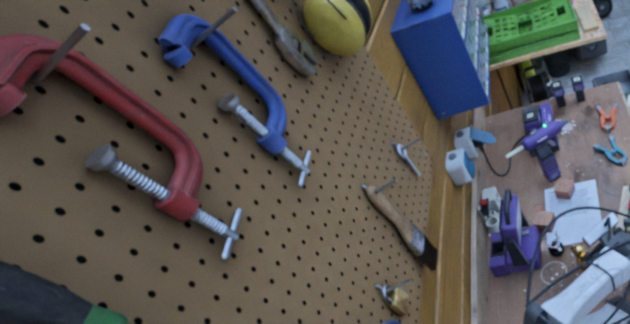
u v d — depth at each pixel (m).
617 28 3.670
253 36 0.458
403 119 0.861
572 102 1.635
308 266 0.483
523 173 1.456
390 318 0.646
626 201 1.276
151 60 0.327
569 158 1.452
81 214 0.256
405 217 0.779
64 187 0.249
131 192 0.293
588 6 1.927
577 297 0.719
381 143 0.741
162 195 0.303
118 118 0.292
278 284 0.429
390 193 0.738
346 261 0.563
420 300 0.766
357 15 0.577
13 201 0.221
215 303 0.348
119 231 0.279
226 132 0.396
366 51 0.748
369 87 0.734
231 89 0.412
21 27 0.238
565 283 1.172
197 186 0.335
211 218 0.343
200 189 0.355
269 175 0.447
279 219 0.450
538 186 1.405
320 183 0.539
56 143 0.249
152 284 0.296
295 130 0.507
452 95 1.094
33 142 0.236
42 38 0.237
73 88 0.264
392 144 0.783
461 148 1.167
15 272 0.198
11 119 0.227
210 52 0.392
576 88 1.561
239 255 0.385
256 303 0.394
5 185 0.219
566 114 1.598
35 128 0.238
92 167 0.260
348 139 0.631
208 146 0.372
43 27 0.251
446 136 1.202
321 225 0.524
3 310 0.192
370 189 0.648
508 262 1.174
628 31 3.603
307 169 0.492
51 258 0.235
